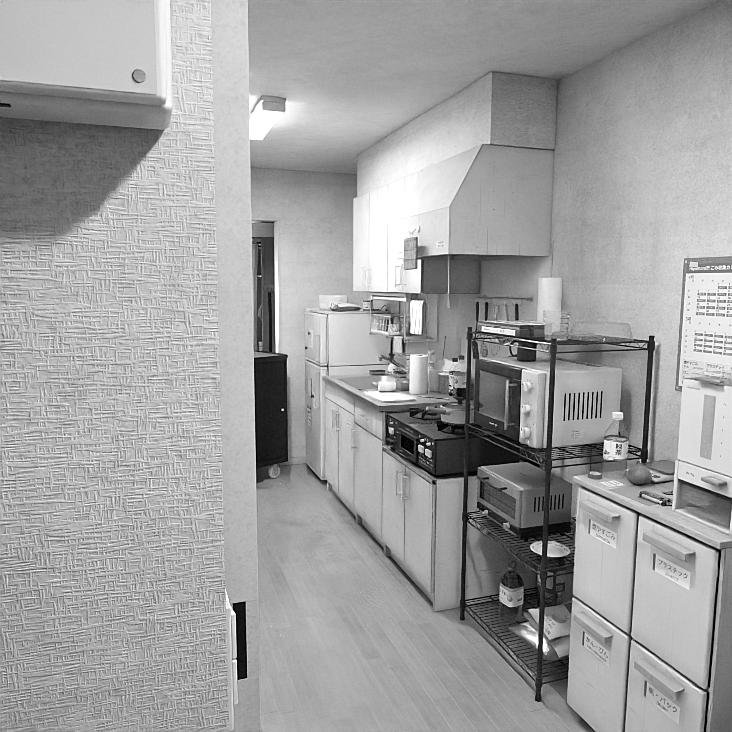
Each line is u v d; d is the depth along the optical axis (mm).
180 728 501
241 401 650
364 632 2702
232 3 601
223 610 501
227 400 645
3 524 441
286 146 4109
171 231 454
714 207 2023
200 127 452
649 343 2228
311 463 4954
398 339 3969
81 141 428
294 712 2192
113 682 479
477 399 2616
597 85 2521
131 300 451
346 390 3903
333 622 2781
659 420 2278
